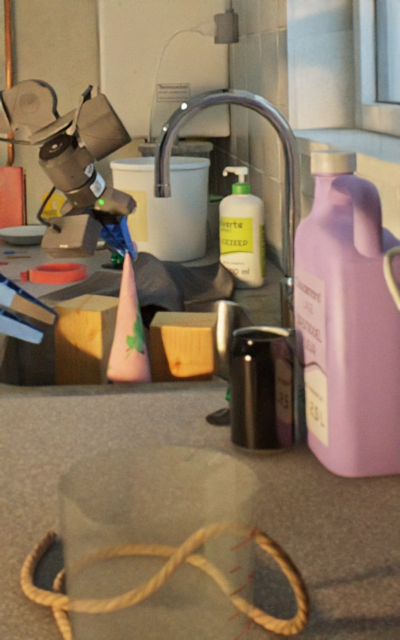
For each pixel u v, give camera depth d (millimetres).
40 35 3427
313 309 1079
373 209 1032
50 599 779
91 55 3434
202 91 2867
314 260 1073
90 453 1115
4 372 1502
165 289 1819
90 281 2008
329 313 1040
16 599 809
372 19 2031
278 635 750
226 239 1935
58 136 1406
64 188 1393
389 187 1419
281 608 787
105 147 1373
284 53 2113
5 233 2538
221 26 2698
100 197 1414
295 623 728
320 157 1129
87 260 2254
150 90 2862
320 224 1101
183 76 2864
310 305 1090
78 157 1376
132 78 2859
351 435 1029
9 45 3355
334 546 886
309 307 1093
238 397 1100
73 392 1316
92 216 1416
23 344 1788
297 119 2081
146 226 2197
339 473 1036
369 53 2032
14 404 1286
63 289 1944
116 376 1458
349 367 1028
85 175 1389
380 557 865
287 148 1580
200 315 1563
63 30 3430
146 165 2185
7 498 1002
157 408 1258
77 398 1304
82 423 1211
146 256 1949
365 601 794
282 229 2177
